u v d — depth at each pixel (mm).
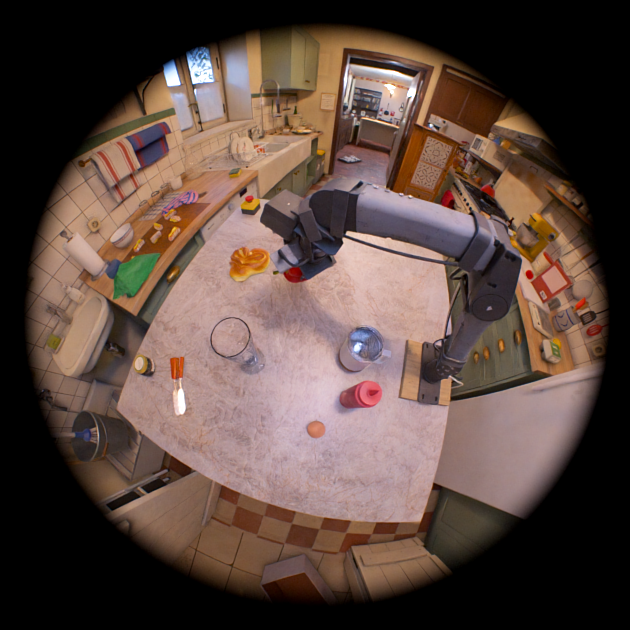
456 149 1165
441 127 4123
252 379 485
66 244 357
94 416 489
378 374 515
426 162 1414
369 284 655
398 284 668
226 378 479
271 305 591
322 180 2703
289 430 433
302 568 547
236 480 353
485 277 172
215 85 850
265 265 632
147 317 632
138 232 707
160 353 484
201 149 989
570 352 558
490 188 1320
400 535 753
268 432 426
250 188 1065
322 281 646
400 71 1854
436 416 460
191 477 542
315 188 2541
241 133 1281
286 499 342
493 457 525
